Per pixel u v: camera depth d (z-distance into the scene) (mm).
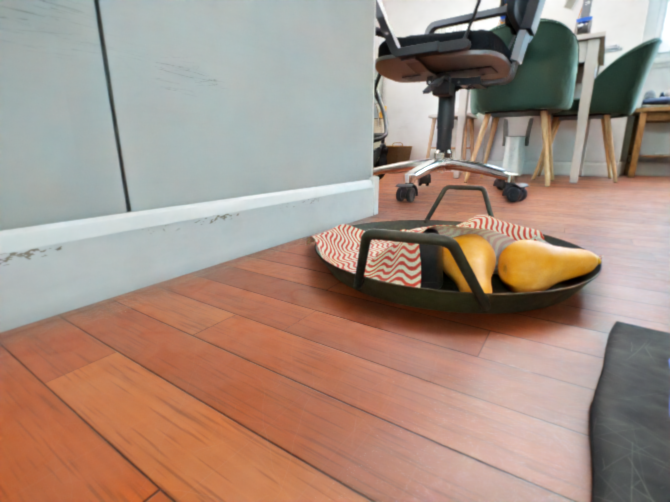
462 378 274
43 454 204
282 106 647
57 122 371
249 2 553
